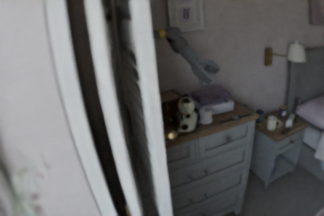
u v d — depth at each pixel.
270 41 1.754
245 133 1.363
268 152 1.751
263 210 1.671
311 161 1.826
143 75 0.436
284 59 1.884
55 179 0.432
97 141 1.531
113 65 0.525
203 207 1.476
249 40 1.674
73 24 1.214
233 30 1.594
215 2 1.467
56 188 0.440
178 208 1.399
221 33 1.569
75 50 1.274
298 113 1.962
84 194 0.470
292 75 1.895
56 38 0.344
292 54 1.555
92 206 0.489
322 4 1.824
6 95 0.341
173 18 1.406
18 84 0.344
